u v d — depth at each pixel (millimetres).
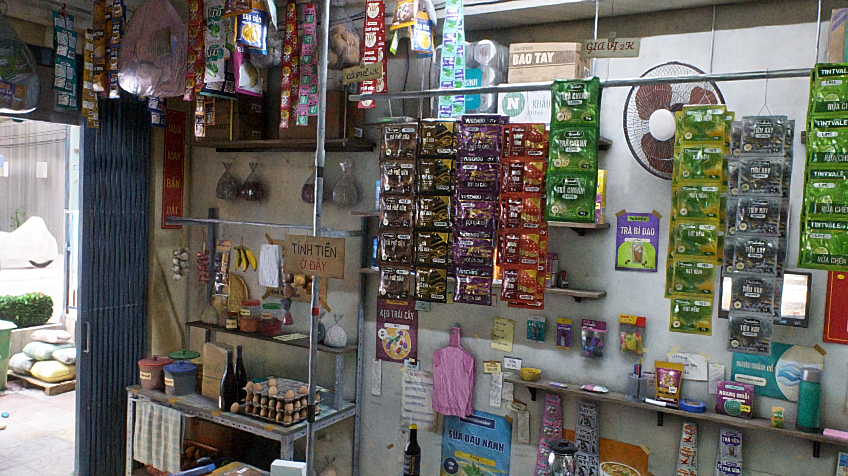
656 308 2665
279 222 3700
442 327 3177
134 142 3773
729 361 2531
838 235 1190
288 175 3658
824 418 2375
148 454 3364
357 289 3432
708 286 1323
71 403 5568
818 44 2160
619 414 2751
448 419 3169
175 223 3724
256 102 3640
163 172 3896
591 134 1422
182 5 3612
